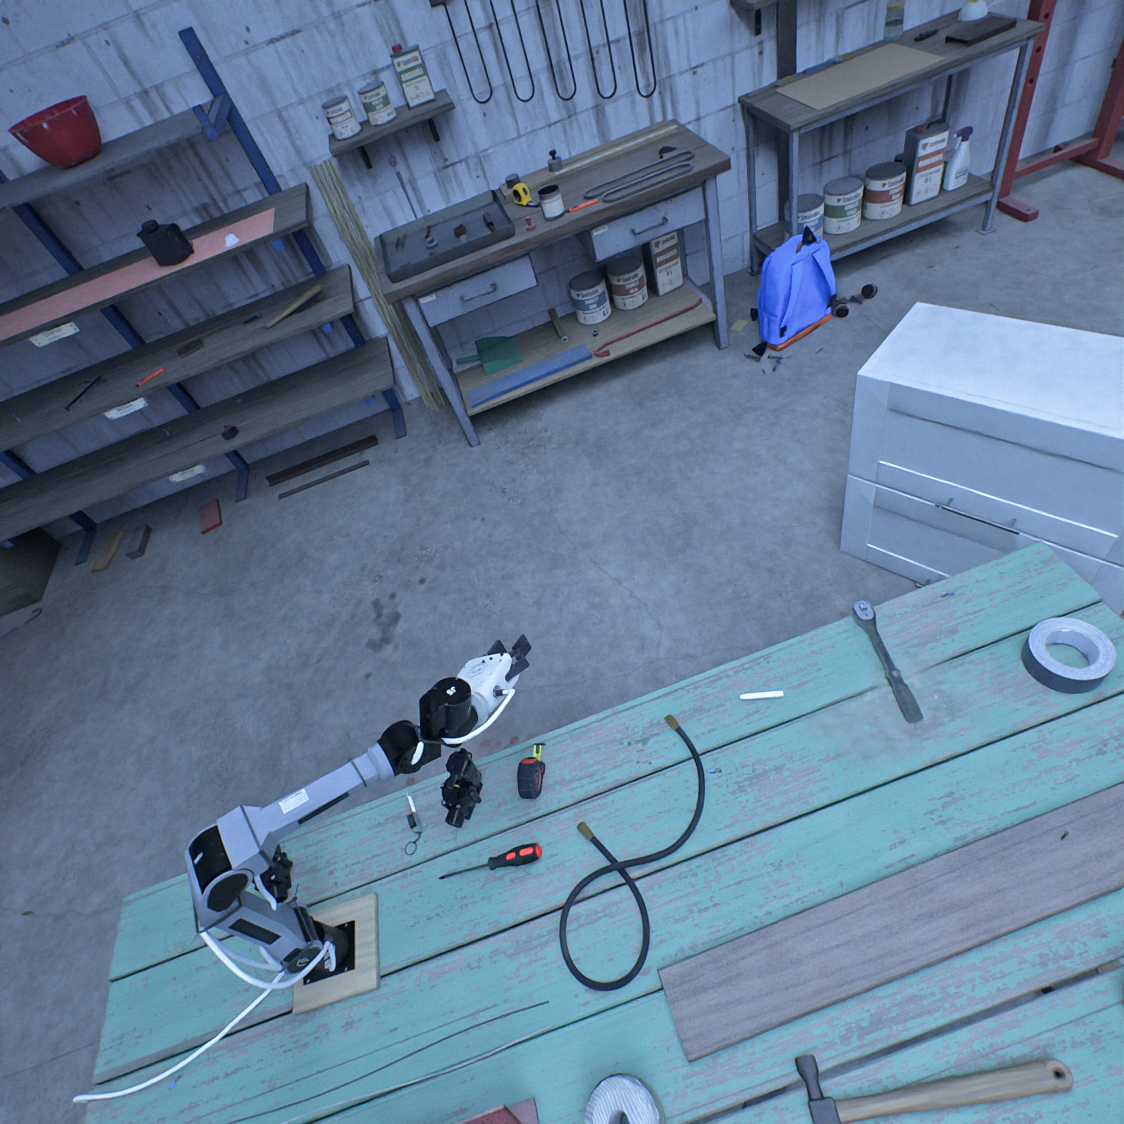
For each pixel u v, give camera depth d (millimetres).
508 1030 1029
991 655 1202
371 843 1278
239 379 3311
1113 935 918
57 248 2687
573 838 1187
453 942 1129
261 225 2529
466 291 2692
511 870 1179
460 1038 1038
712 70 2904
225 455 3532
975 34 2682
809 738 1192
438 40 2579
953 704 1165
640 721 1295
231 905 867
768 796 1148
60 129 2207
